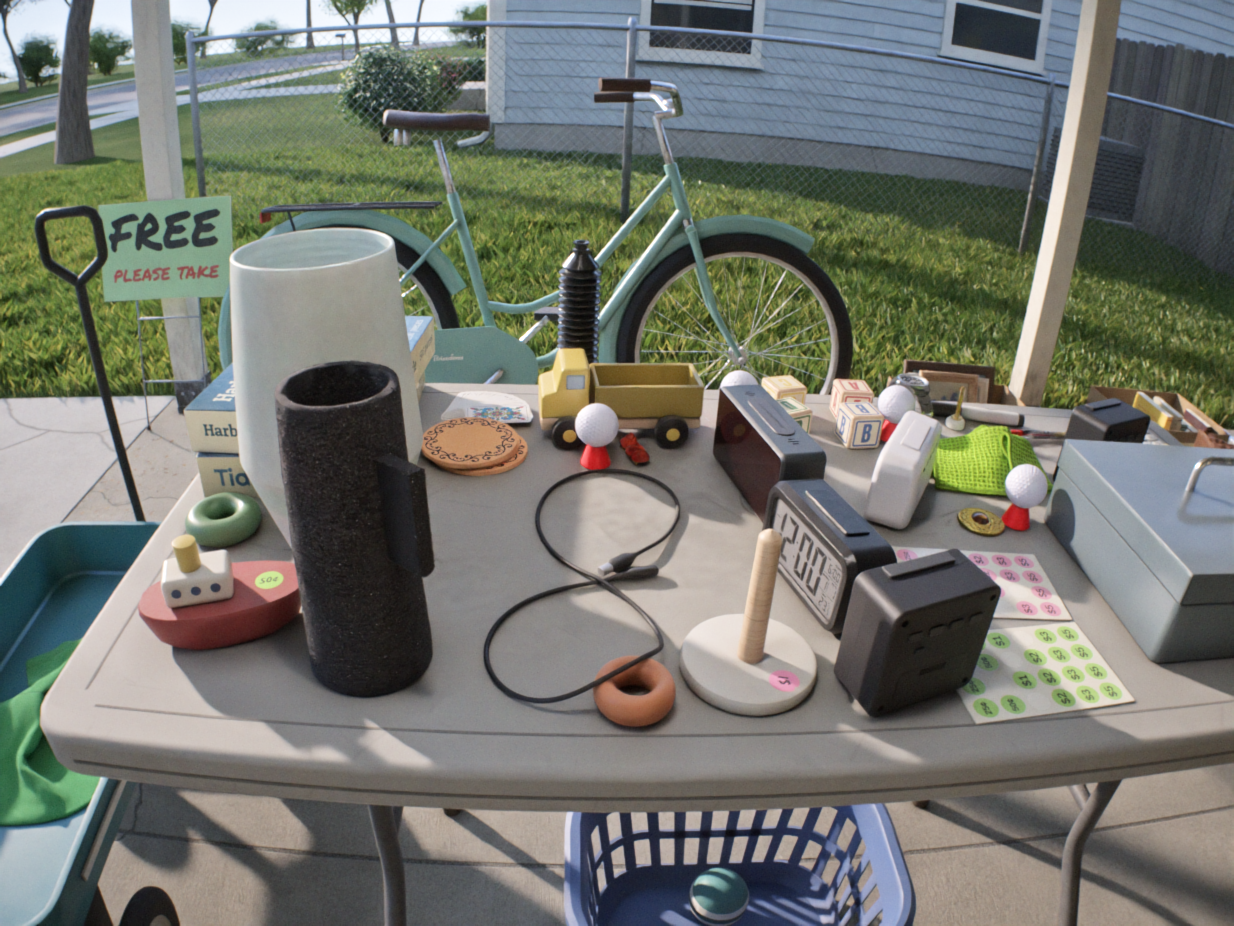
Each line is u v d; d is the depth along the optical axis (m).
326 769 0.512
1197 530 0.626
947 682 0.576
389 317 0.592
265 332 0.553
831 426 0.972
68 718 0.514
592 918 1.080
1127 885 1.219
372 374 0.521
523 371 2.244
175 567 0.577
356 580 0.517
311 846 1.268
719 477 0.854
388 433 0.491
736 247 2.170
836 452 0.915
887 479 0.753
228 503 0.730
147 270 2.324
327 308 0.551
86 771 0.514
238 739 0.519
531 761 0.525
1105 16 2.055
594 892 1.166
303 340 0.554
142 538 1.430
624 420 0.893
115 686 0.547
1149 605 0.623
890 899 1.021
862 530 0.635
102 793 0.906
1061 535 0.769
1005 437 0.868
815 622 0.659
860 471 0.880
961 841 1.325
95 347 1.251
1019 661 0.619
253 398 0.580
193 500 0.769
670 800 0.532
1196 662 0.617
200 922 1.116
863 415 0.907
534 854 1.295
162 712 0.531
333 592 0.519
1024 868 1.268
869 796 0.541
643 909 1.209
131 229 2.277
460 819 1.346
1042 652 0.628
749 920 1.195
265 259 0.618
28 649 1.246
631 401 0.879
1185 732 0.547
